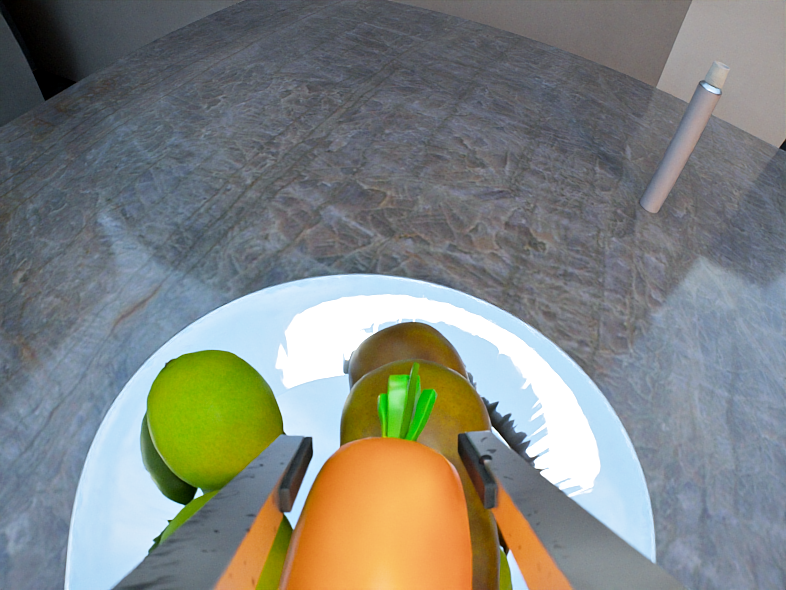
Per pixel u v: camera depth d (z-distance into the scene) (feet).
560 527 0.185
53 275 1.001
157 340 0.919
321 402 0.864
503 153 1.439
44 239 1.076
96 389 0.828
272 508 0.238
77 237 1.089
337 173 1.308
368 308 0.930
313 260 1.093
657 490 0.774
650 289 1.114
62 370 0.842
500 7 2.833
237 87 1.622
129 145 1.363
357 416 0.535
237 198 1.216
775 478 0.780
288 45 1.898
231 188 1.241
